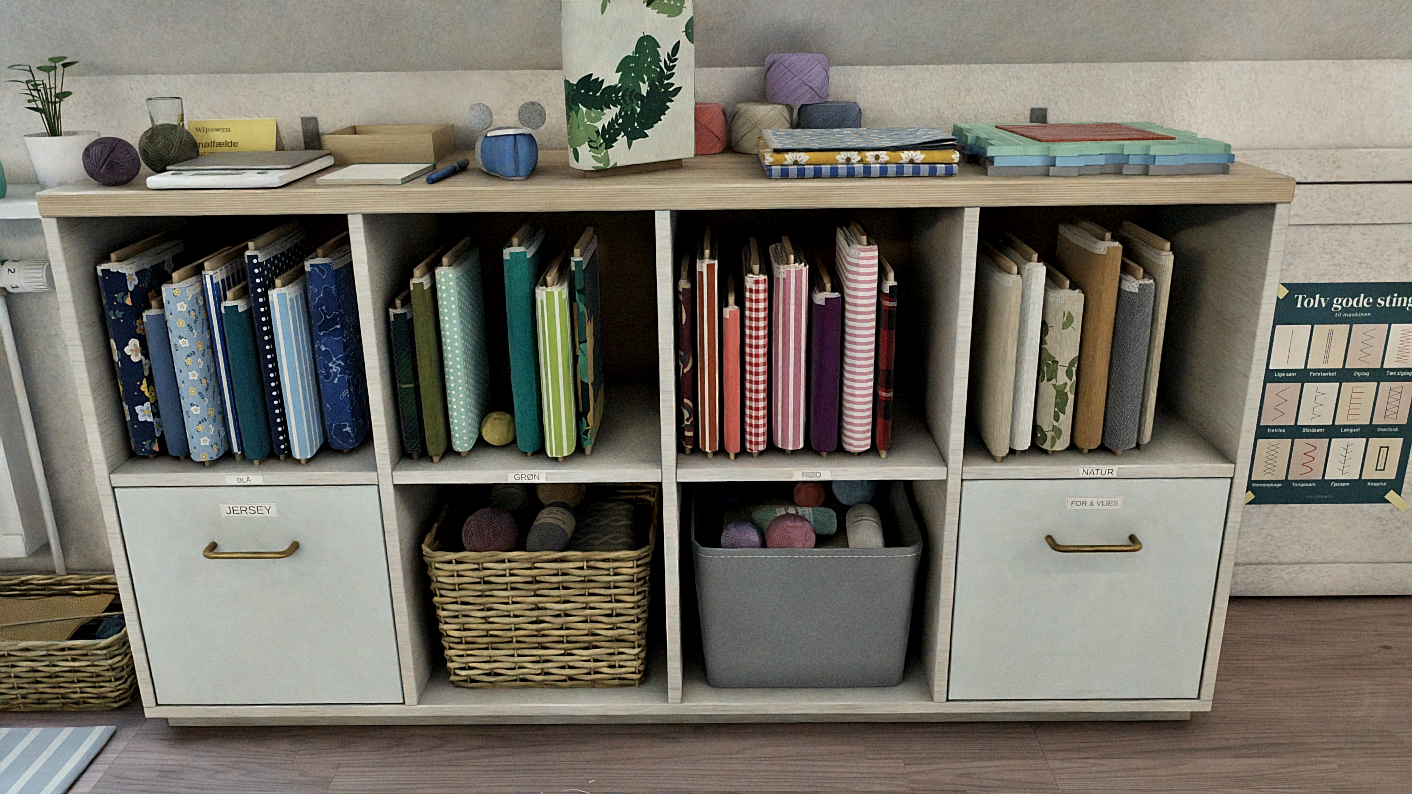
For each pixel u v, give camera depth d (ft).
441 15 5.191
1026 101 5.518
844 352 4.758
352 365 4.901
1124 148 4.448
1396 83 5.476
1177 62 5.452
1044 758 5.055
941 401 4.895
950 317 4.689
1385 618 6.164
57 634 5.604
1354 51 5.395
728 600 5.072
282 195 4.389
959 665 5.089
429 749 5.173
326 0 5.114
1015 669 5.093
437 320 4.810
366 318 4.565
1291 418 6.017
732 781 4.932
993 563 4.917
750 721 5.327
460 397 4.823
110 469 4.823
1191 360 5.189
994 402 4.736
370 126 5.490
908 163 4.495
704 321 4.655
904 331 5.849
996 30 5.277
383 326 4.700
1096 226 4.707
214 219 5.683
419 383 4.842
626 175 4.637
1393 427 6.029
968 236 4.435
